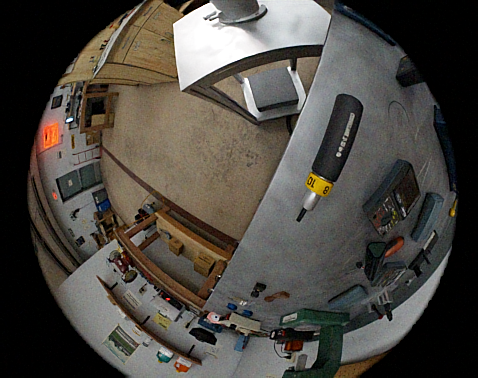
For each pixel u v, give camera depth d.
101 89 1.174
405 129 0.059
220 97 0.326
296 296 0.245
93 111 1.360
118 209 2.976
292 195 0.160
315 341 0.310
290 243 0.188
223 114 0.977
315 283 0.208
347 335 0.190
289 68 0.558
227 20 0.100
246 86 0.705
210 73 0.188
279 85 0.568
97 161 2.602
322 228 0.161
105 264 0.883
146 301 0.869
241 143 1.034
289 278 0.223
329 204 0.146
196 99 0.983
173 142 1.250
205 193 1.358
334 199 0.141
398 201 0.079
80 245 2.014
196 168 1.276
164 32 0.315
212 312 0.556
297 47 0.119
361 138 0.101
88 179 2.394
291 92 0.566
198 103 0.995
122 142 1.644
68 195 1.523
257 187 1.139
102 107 1.583
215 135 1.076
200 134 1.116
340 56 0.063
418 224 0.072
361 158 0.110
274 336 0.385
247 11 0.070
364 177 0.116
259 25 0.104
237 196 1.241
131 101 1.233
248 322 0.386
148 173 1.605
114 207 3.178
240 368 0.443
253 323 0.385
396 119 0.063
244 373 0.345
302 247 0.184
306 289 0.224
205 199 1.390
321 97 0.102
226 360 0.559
